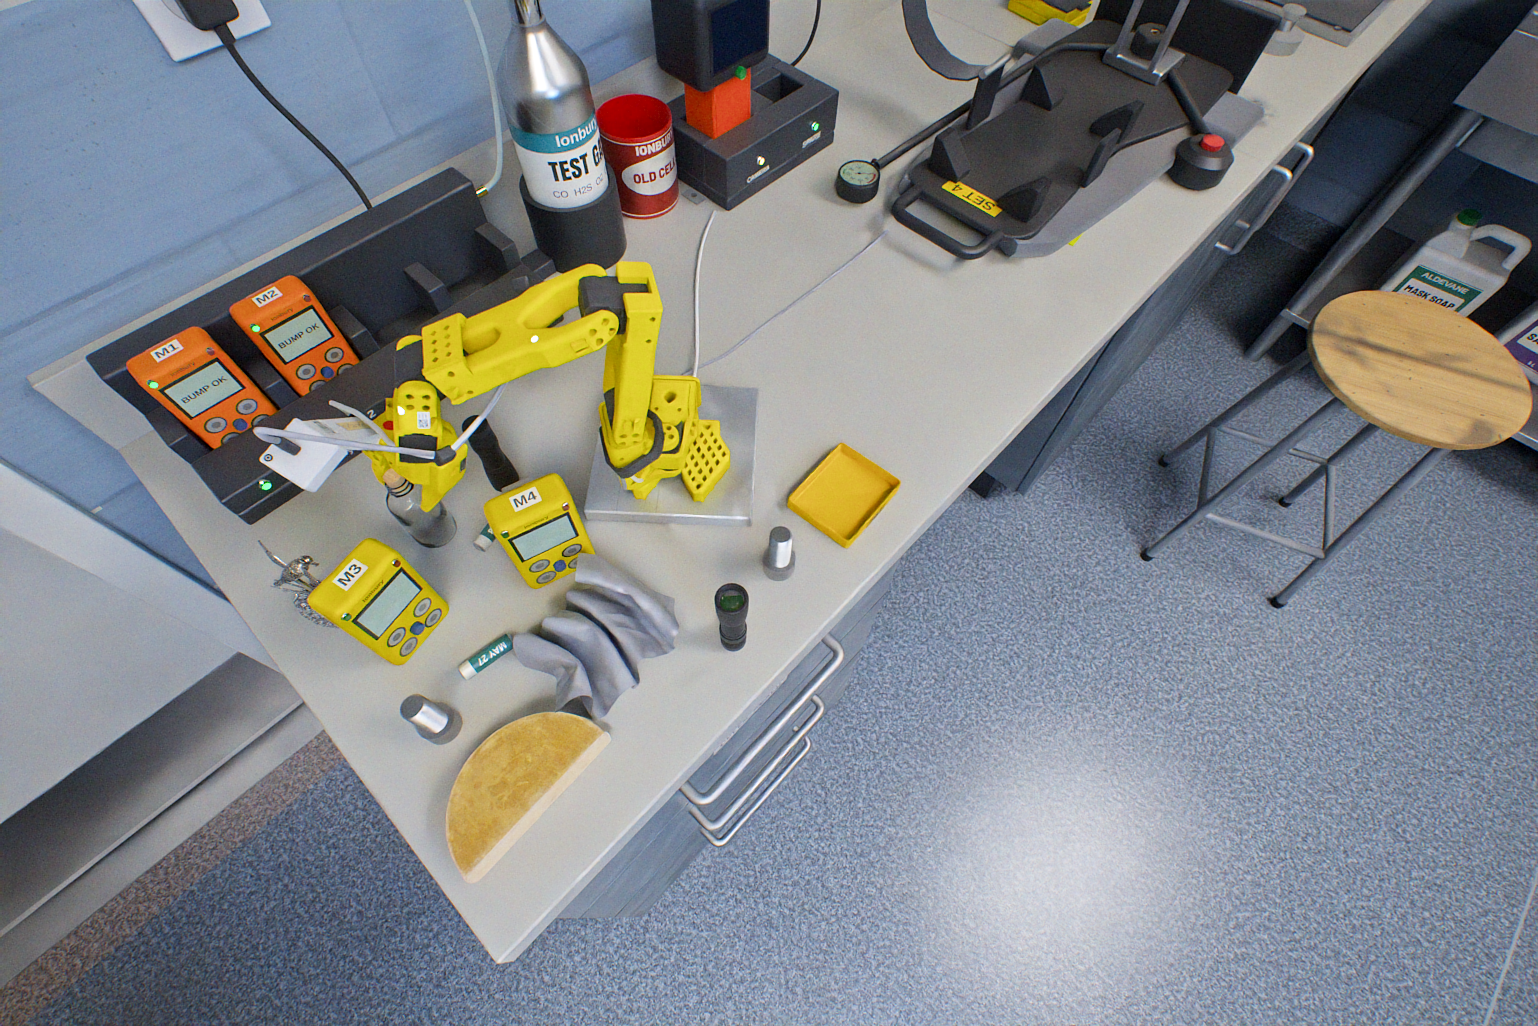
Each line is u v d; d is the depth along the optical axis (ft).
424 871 4.316
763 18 2.630
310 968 4.061
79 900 4.197
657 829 2.496
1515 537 5.617
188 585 2.919
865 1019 3.986
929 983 4.076
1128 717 4.856
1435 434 3.660
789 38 3.488
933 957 4.140
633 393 1.729
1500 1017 4.042
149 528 2.689
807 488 2.333
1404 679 5.023
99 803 4.003
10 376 2.086
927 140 3.304
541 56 2.194
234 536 2.217
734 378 2.570
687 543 2.232
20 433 2.192
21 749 3.441
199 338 2.018
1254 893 4.334
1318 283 5.710
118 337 2.186
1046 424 4.717
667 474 2.187
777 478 2.359
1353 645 5.143
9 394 2.111
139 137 1.969
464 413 2.470
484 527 2.203
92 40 1.787
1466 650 5.139
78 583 3.144
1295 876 4.385
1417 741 4.808
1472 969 4.156
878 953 4.145
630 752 1.913
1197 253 3.888
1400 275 5.693
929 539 5.518
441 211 2.447
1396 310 4.095
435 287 2.431
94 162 1.932
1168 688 4.961
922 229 2.803
